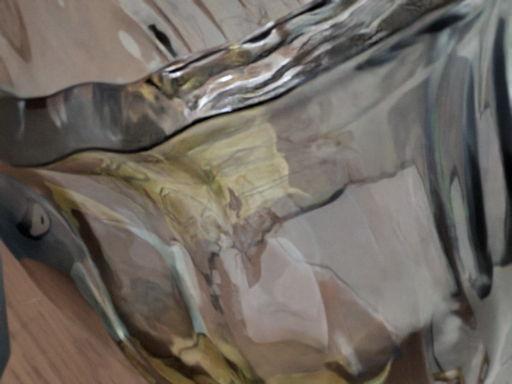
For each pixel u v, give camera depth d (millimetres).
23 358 439
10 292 443
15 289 443
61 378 437
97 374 436
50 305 441
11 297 443
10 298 443
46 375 437
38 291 442
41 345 439
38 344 439
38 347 439
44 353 439
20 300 442
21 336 440
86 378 436
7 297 443
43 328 440
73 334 439
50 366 438
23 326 441
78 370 437
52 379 437
